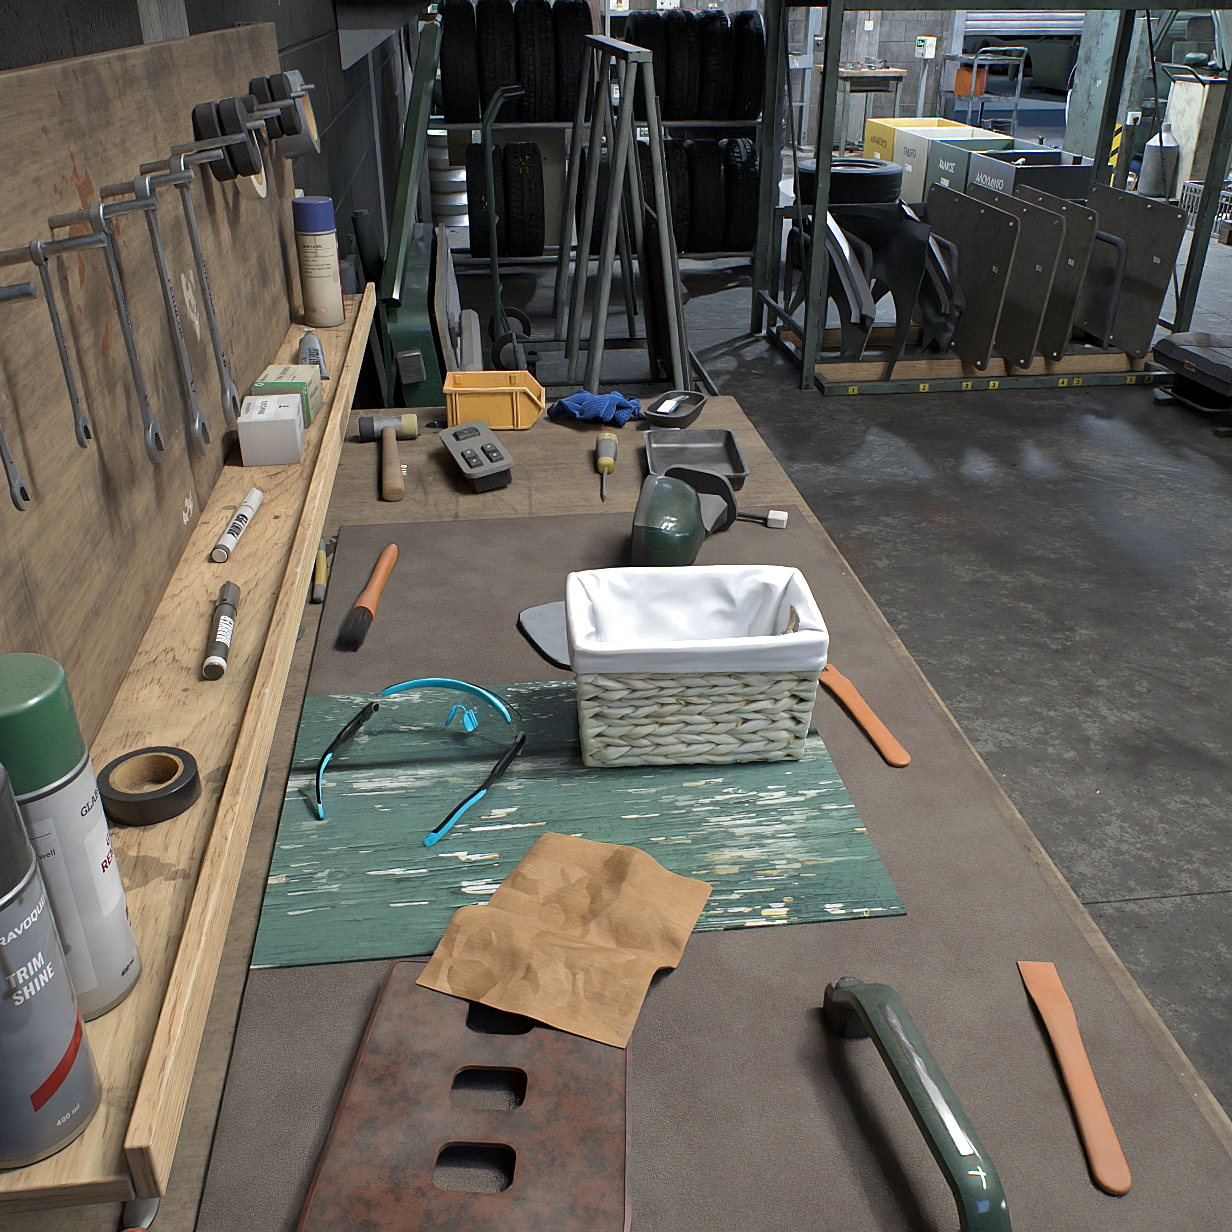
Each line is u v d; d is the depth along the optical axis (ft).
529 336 18.318
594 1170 2.399
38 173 2.512
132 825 2.378
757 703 3.622
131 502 3.046
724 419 6.827
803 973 2.967
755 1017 2.841
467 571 5.009
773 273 18.727
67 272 2.658
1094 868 7.592
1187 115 28.431
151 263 3.371
